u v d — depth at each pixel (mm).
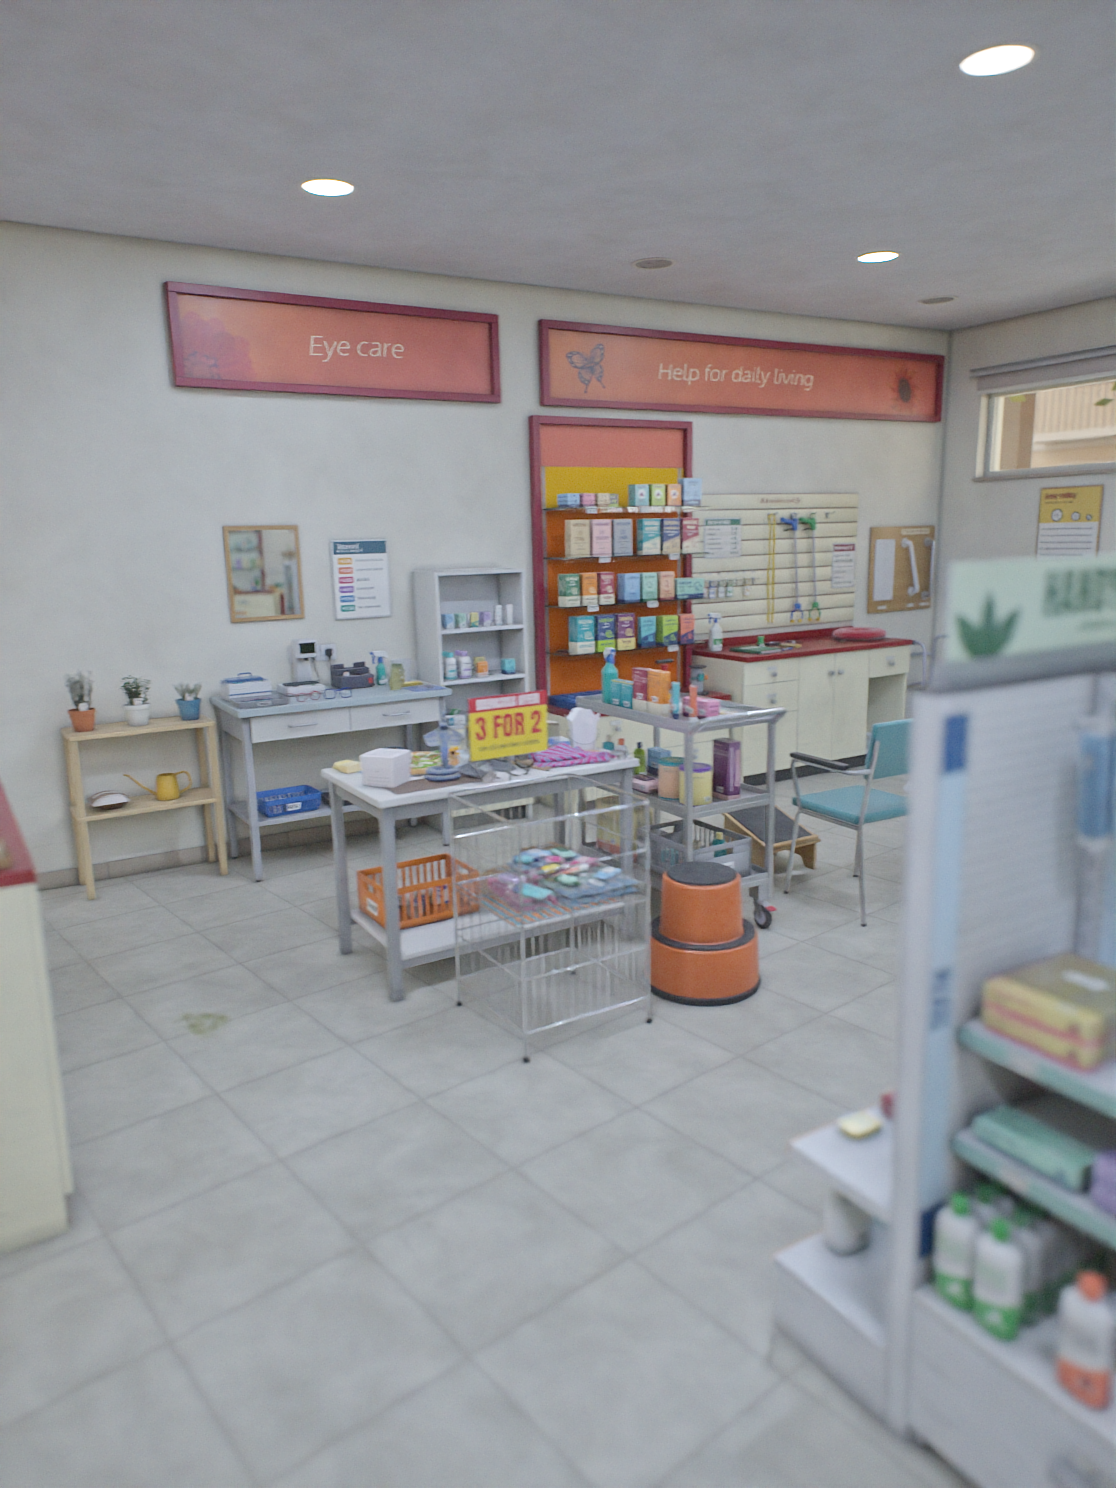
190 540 5153
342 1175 2754
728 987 3667
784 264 5560
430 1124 2978
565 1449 1929
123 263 4811
